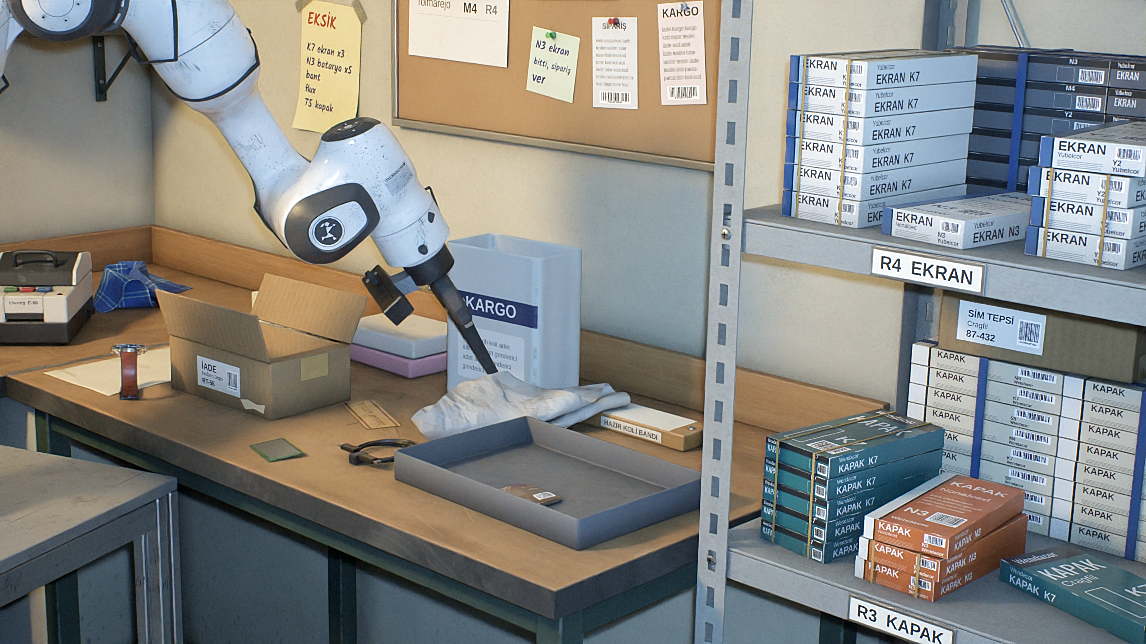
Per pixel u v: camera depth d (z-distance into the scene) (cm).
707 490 166.6
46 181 285.9
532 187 234.8
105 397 216.9
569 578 160.0
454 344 219.3
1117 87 158.2
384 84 253.3
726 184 160.9
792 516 165.0
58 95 284.7
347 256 266.4
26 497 192.2
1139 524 164.3
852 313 200.5
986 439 174.3
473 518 175.6
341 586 272.6
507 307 212.1
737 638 221.8
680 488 176.9
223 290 280.7
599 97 221.3
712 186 212.3
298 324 223.2
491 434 197.0
